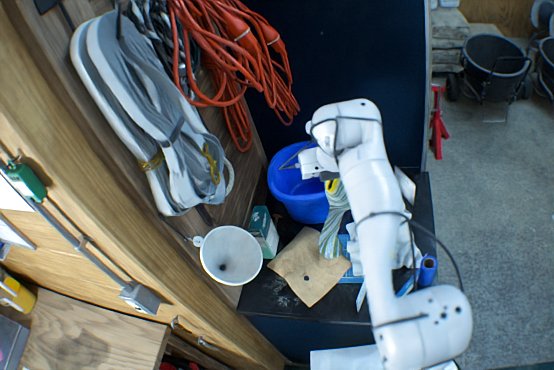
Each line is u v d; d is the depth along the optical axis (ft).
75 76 1.524
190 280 2.822
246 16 2.100
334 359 3.175
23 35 1.247
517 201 6.239
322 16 2.794
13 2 1.102
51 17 1.314
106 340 3.400
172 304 2.778
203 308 2.999
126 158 1.942
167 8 1.836
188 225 2.601
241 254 2.786
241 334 3.780
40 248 2.661
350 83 3.276
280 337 4.003
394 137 3.671
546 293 4.757
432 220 3.467
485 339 4.679
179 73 1.912
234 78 2.341
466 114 8.397
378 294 1.152
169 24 1.801
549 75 6.778
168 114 1.795
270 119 3.846
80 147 1.731
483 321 4.905
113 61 1.424
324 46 3.024
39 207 1.709
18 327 3.447
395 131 3.605
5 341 3.315
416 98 3.224
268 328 3.761
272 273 3.545
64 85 1.469
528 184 6.414
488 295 5.185
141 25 1.634
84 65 1.431
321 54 3.096
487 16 10.392
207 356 4.362
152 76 1.654
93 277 2.829
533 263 5.239
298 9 2.786
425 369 1.053
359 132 1.594
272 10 2.839
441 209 6.706
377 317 1.128
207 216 2.870
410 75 3.045
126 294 2.466
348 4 2.654
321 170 2.269
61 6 1.328
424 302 1.087
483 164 7.155
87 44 1.355
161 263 2.447
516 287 5.076
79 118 1.637
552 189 6.110
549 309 4.540
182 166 1.866
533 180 6.434
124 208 2.091
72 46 1.387
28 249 2.849
